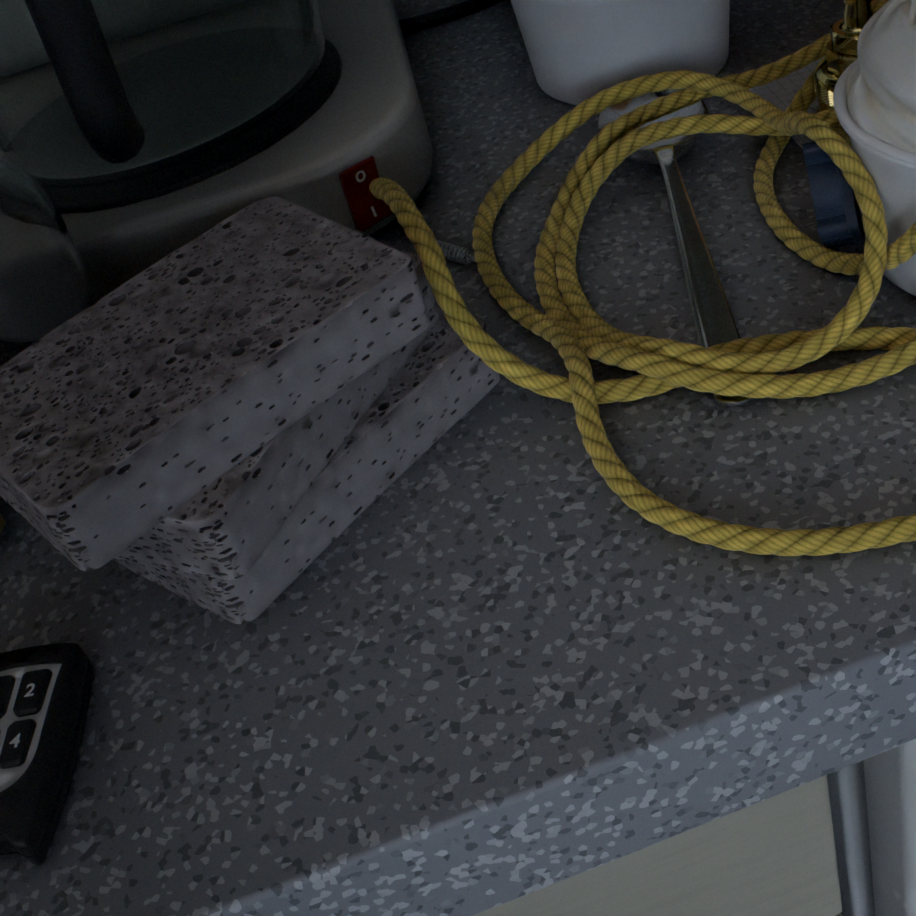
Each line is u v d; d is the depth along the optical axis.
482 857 0.293
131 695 0.307
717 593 0.322
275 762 0.293
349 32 0.465
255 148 0.404
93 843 0.279
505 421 0.368
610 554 0.332
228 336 0.302
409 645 0.315
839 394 0.369
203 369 0.294
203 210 0.389
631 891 0.400
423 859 0.285
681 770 0.303
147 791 0.288
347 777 0.289
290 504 0.317
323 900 0.279
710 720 0.297
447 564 0.332
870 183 0.371
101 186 0.396
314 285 0.315
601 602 0.321
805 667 0.305
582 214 0.425
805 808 0.409
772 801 0.399
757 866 0.421
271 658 0.314
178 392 0.289
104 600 0.329
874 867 0.505
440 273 0.351
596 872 0.385
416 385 0.352
